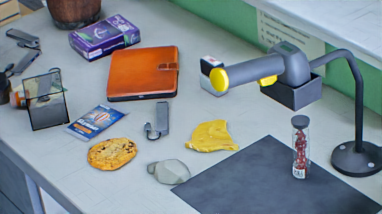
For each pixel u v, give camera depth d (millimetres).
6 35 2084
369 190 1572
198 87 1850
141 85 1841
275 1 1673
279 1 1672
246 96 1814
